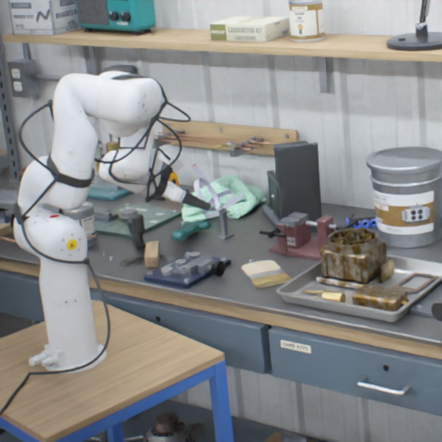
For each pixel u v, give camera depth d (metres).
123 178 2.485
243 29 2.692
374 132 2.777
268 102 2.906
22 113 3.459
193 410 3.326
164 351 2.200
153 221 2.797
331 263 2.316
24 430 1.943
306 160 2.613
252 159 3.013
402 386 2.106
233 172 3.060
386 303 2.137
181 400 3.407
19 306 2.665
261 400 3.249
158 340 2.253
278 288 2.251
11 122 3.459
